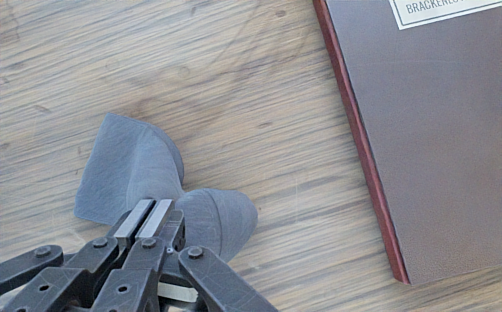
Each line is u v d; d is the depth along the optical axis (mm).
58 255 120
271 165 260
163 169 201
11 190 268
